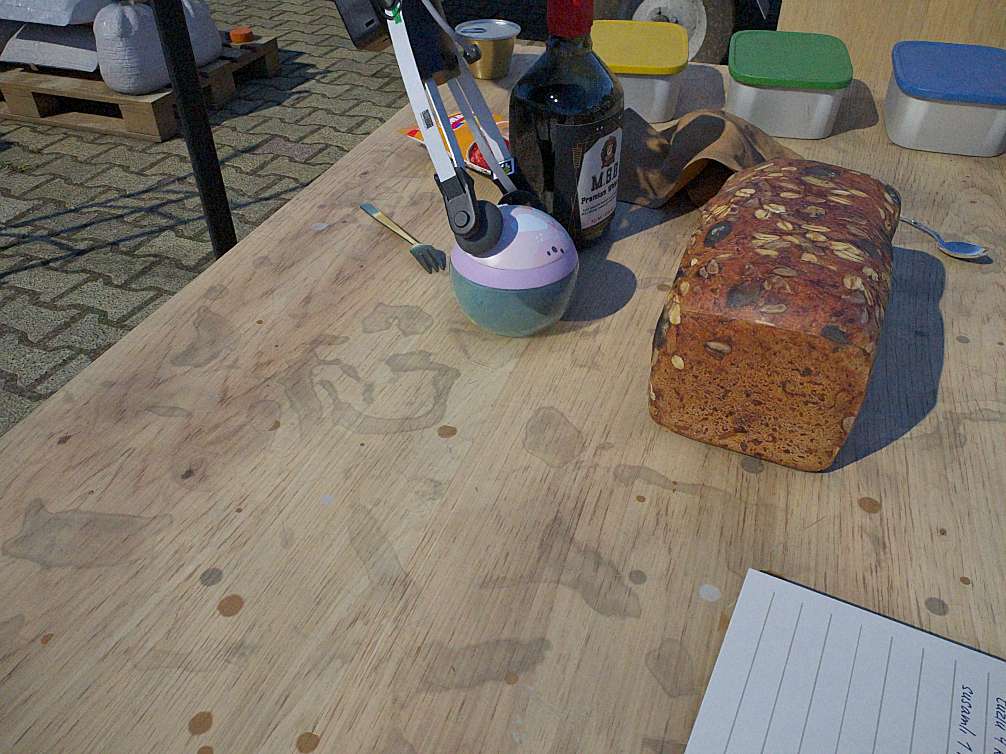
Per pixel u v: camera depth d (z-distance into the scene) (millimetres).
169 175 2677
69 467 527
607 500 502
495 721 391
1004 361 609
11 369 1866
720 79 1100
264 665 415
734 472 520
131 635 429
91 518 493
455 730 387
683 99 1042
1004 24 1202
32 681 408
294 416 565
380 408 571
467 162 834
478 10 4217
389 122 986
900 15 1385
